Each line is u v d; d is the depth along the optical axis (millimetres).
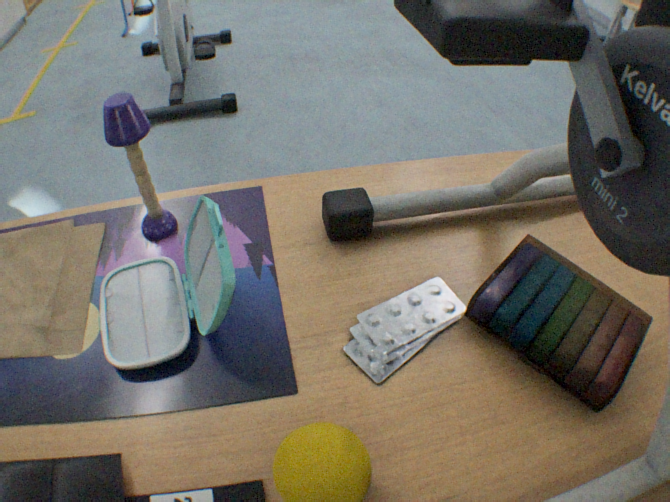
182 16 1907
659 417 285
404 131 1939
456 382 384
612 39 262
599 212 304
